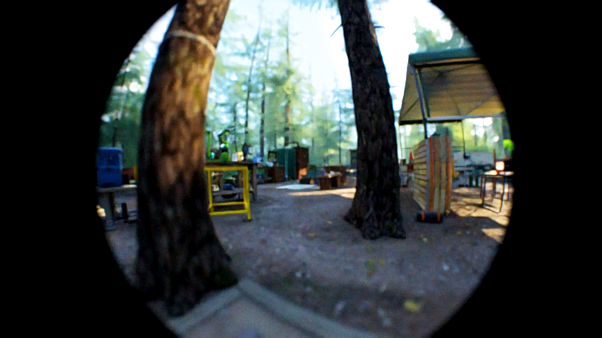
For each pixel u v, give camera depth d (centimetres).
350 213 158.6
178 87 46.7
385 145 119.5
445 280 46.6
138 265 37.5
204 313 38.3
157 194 42.7
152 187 42.1
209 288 52.2
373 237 108.6
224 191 243.7
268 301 50.7
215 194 208.2
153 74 41.3
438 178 140.4
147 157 41.8
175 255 43.2
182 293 39.3
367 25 117.2
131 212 137.6
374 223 113.9
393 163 117.6
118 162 98.3
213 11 51.7
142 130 42.0
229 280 58.7
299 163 921.0
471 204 149.6
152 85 41.3
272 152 772.0
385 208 117.6
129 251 62.8
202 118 62.5
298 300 52.6
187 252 48.5
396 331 31.1
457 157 662.7
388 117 119.9
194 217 54.7
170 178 46.4
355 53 127.1
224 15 61.0
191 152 54.8
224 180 301.6
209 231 60.2
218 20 56.9
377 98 119.3
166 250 40.9
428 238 92.4
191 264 48.5
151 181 42.2
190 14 43.1
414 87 221.9
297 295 55.9
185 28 43.7
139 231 40.9
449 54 105.6
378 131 120.4
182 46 44.1
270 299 52.0
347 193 350.4
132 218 109.8
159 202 42.6
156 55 42.1
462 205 152.6
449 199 132.4
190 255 49.4
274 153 784.4
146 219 42.0
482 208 124.3
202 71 55.3
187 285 43.1
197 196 57.5
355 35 122.8
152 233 41.7
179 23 42.1
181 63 45.6
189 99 51.6
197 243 53.3
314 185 556.1
